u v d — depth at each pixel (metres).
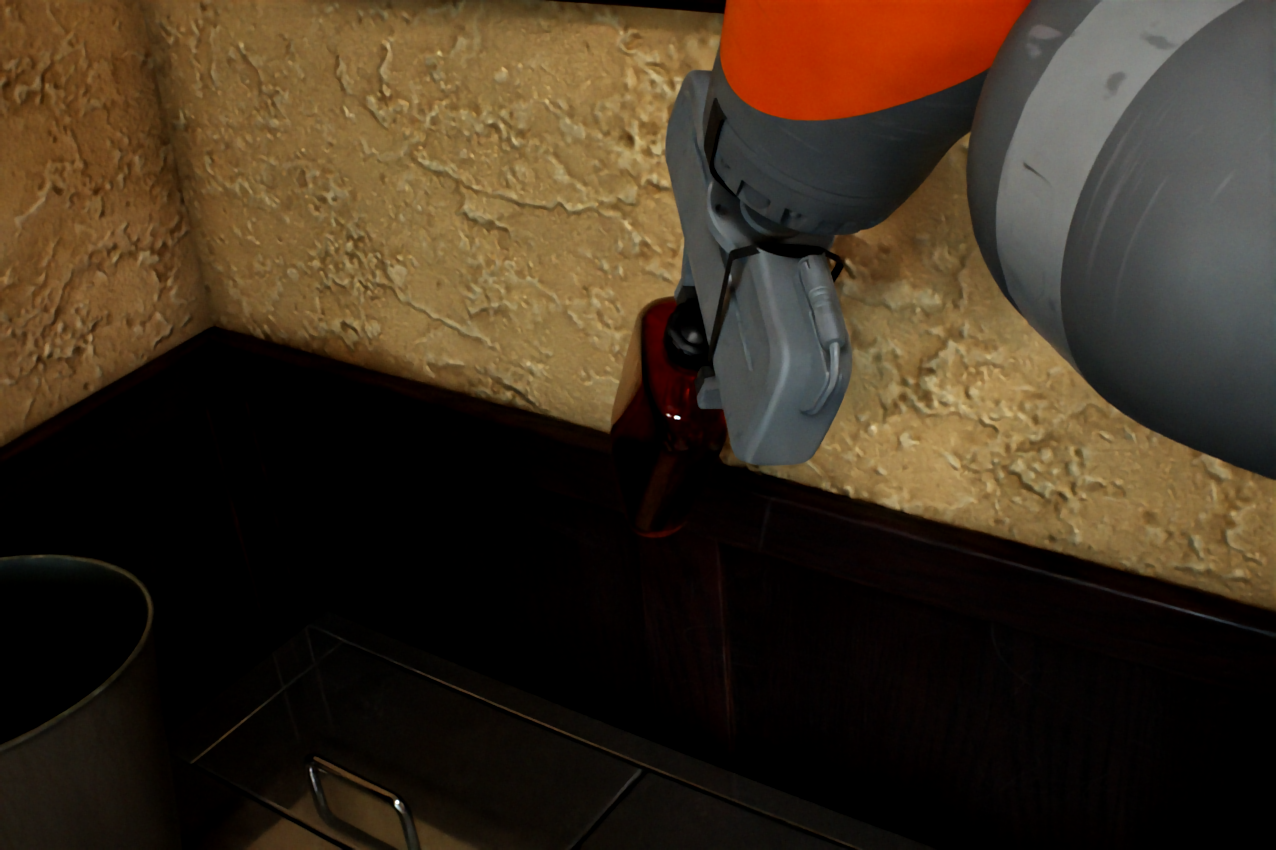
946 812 0.985
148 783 0.801
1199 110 0.317
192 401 1.203
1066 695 0.877
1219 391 0.327
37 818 0.733
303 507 1.267
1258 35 0.316
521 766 1.087
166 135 1.141
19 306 1.058
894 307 0.828
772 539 0.940
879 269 0.822
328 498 1.237
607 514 1.040
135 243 1.140
